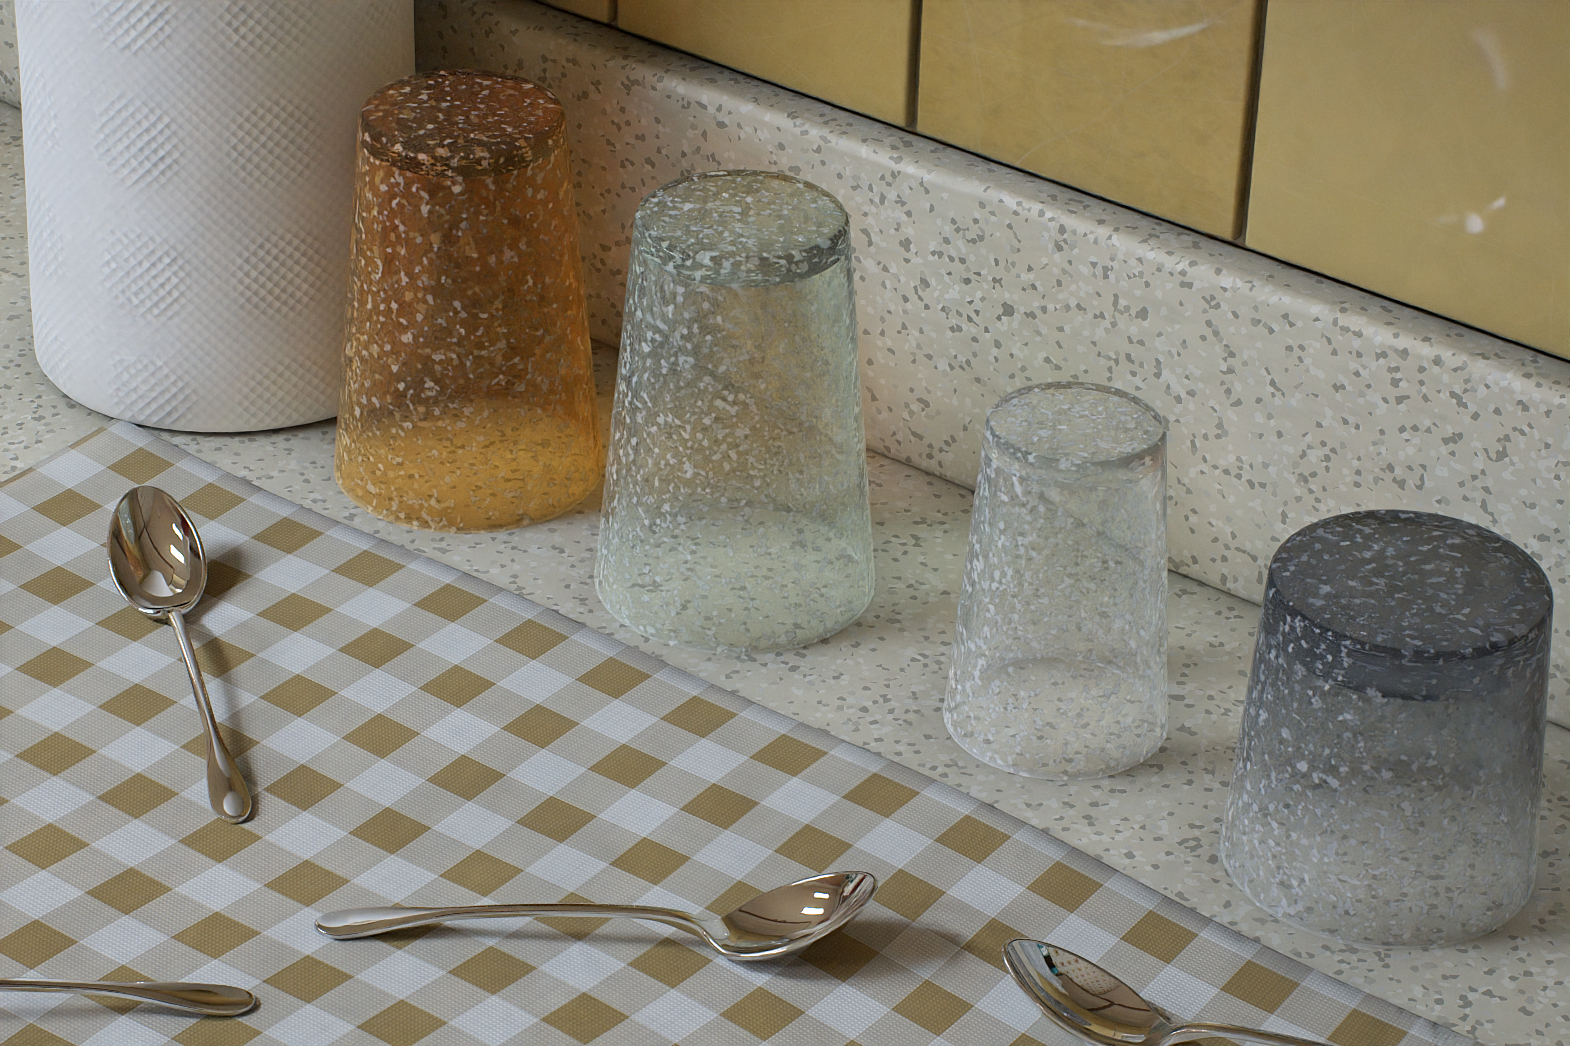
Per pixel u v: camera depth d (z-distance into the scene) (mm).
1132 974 998
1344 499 1109
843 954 1003
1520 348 1071
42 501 1176
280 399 1209
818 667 1114
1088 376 1147
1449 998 995
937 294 1170
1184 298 1114
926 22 1147
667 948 1003
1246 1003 989
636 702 1095
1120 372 1139
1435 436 1081
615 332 1259
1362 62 1061
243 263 1183
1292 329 1096
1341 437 1100
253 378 1203
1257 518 1130
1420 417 1081
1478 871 1040
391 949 1000
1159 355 1128
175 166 1167
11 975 988
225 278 1185
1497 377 1061
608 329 1261
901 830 1047
